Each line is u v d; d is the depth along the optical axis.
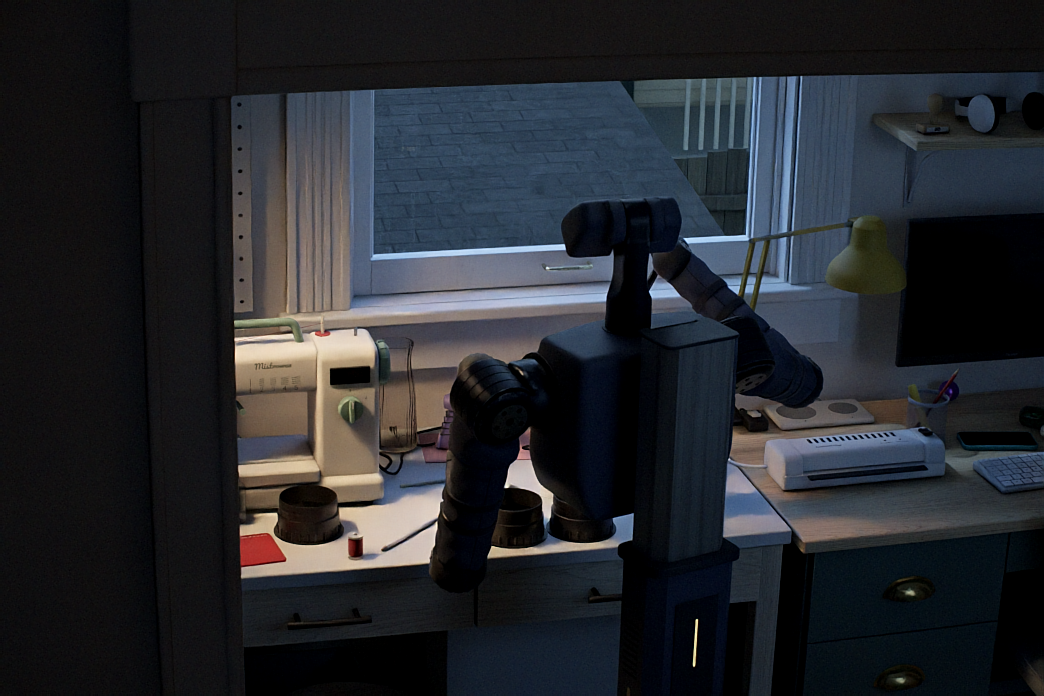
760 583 3.914
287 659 4.294
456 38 1.401
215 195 1.395
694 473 3.315
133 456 1.460
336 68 1.386
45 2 1.347
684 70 1.442
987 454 4.239
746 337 3.542
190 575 1.481
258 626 3.684
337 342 3.873
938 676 4.037
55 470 1.450
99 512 1.467
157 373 1.423
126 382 1.442
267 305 4.150
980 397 4.530
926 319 4.287
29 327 1.413
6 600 1.472
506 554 3.744
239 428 4.218
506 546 3.767
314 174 4.072
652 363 3.262
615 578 3.819
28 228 1.392
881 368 4.517
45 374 1.426
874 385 4.526
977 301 4.303
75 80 1.368
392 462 4.107
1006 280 4.304
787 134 4.321
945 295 4.280
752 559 3.874
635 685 3.416
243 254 4.083
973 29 1.487
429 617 3.756
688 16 1.434
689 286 3.920
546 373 3.360
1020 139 4.175
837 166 4.325
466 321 4.207
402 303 4.218
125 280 1.419
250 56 1.373
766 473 4.134
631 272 3.363
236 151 4.015
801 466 4.046
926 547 3.934
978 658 4.047
